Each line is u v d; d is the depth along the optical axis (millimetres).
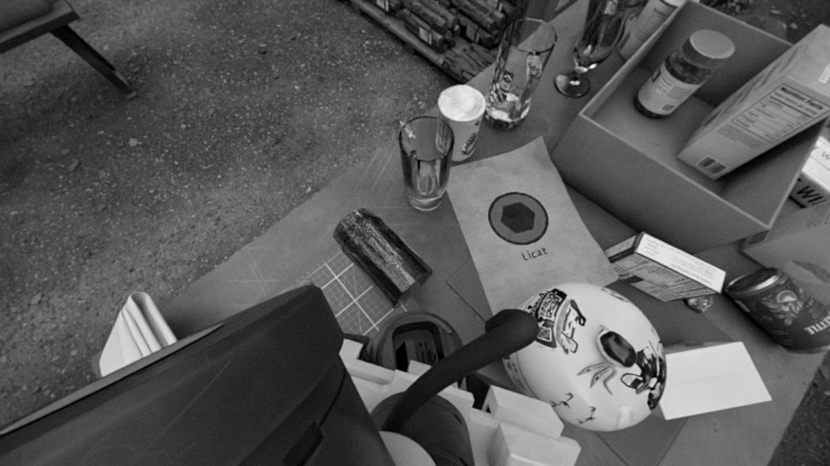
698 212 378
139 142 1717
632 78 590
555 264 450
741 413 381
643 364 241
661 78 496
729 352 335
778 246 413
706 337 412
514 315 63
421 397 81
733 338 415
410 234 474
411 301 432
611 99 570
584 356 242
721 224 369
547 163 495
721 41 448
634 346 245
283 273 451
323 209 491
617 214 475
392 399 140
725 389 322
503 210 486
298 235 474
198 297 438
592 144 415
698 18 492
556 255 456
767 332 404
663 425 374
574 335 250
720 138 454
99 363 406
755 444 369
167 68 1936
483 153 531
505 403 171
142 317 351
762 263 445
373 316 424
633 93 575
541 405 182
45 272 1435
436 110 568
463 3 1739
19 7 1362
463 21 1777
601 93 412
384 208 491
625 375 236
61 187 1611
